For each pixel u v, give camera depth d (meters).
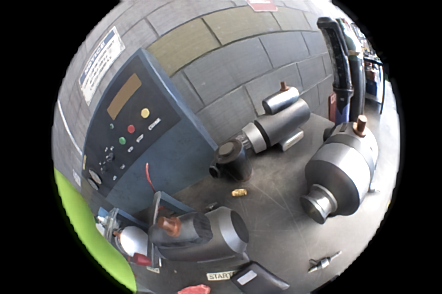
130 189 0.360
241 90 0.452
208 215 0.161
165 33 0.237
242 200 0.278
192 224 0.107
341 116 0.162
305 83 0.501
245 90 0.460
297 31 0.312
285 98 0.262
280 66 0.426
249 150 0.417
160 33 0.228
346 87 0.109
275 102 0.265
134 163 0.312
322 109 0.650
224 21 0.266
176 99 0.270
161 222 0.095
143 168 0.332
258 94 0.479
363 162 0.053
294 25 0.285
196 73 0.371
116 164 0.284
